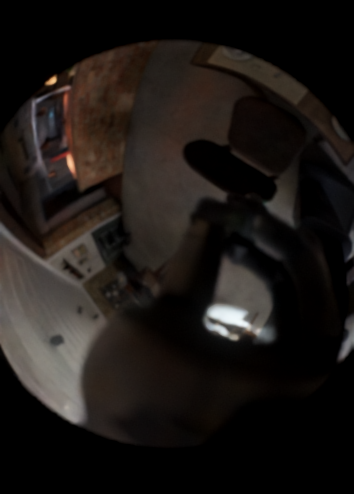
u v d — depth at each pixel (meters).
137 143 1.809
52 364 0.755
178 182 1.748
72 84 0.407
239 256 0.080
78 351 1.623
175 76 0.700
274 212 1.064
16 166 2.098
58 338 1.138
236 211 0.063
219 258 0.059
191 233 0.065
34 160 1.022
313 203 0.272
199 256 0.054
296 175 0.725
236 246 0.077
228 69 0.161
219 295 2.497
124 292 6.139
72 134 1.113
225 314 2.722
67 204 6.157
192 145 0.522
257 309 1.885
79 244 3.416
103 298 5.787
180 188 1.787
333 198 0.418
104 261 5.726
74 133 1.152
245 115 0.449
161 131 1.398
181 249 0.060
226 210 0.064
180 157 1.481
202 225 0.067
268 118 0.374
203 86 0.685
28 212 2.711
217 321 3.215
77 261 3.966
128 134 1.805
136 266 5.974
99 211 3.255
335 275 0.123
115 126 1.533
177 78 0.716
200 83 0.668
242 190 0.441
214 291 0.050
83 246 3.630
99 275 6.124
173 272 0.051
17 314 0.764
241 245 0.076
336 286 0.109
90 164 1.859
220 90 0.639
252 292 1.804
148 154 1.806
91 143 1.523
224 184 0.460
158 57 0.474
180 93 0.871
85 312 3.793
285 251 0.051
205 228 0.065
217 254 0.058
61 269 3.490
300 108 0.127
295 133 0.324
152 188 2.213
